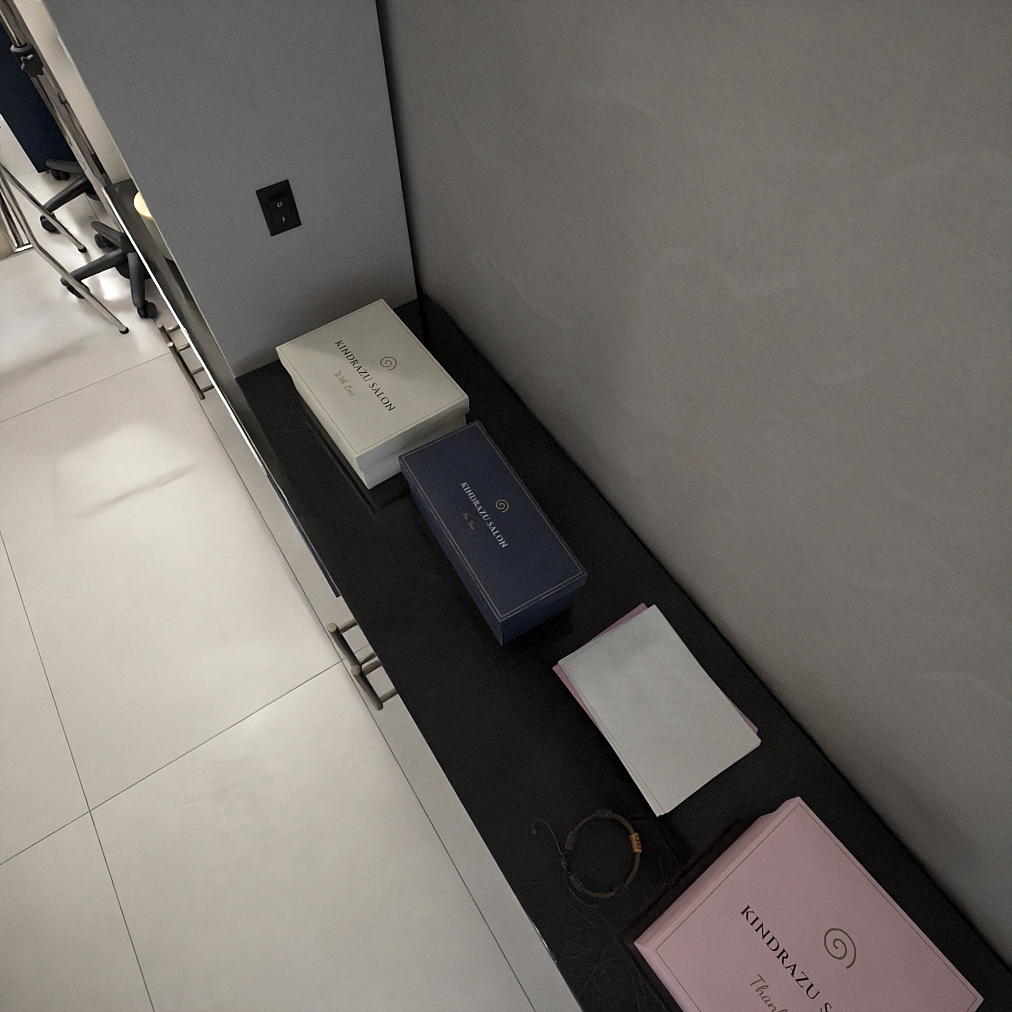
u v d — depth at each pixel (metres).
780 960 0.486
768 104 0.380
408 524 0.776
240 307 0.852
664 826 0.617
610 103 0.486
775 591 0.609
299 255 0.845
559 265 0.653
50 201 2.339
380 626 0.712
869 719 0.582
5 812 1.432
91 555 1.744
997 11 0.273
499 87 0.594
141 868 1.382
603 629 0.713
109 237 2.244
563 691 0.679
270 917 1.341
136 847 1.401
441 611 0.721
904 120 0.323
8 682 1.574
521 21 0.526
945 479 0.400
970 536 0.405
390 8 0.690
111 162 1.478
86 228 2.406
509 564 0.657
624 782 0.636
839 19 0.326
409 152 0.821
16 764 1.482
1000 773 0.479
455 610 0.722
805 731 0.685
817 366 0.442
